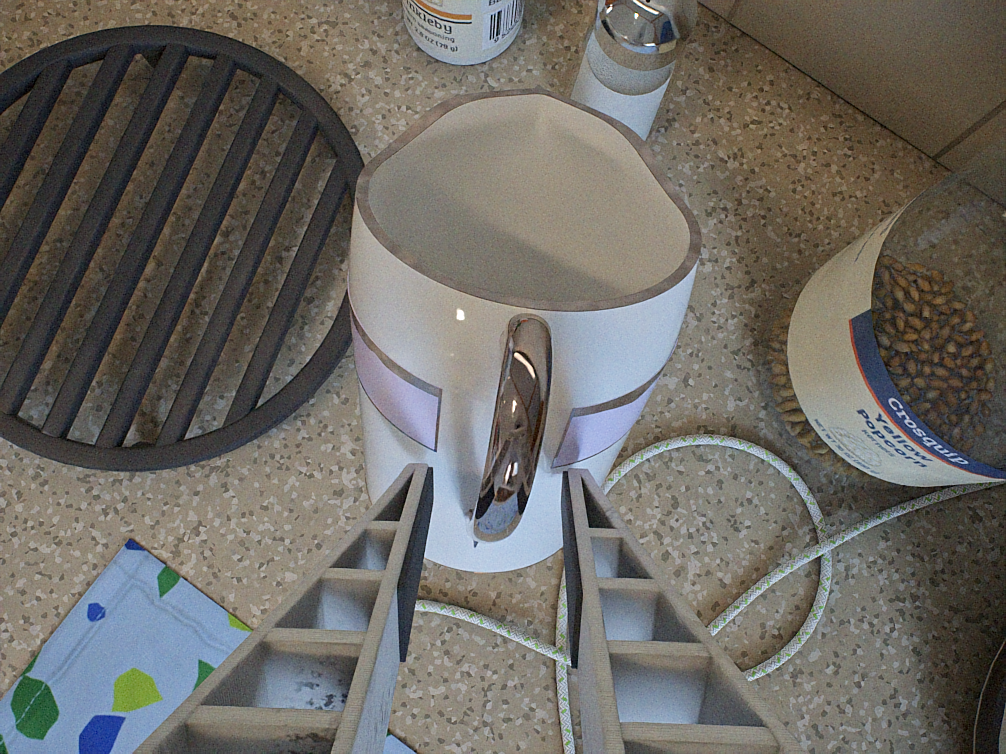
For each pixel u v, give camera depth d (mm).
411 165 167
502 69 339
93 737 287
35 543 298
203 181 325
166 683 291
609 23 256
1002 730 276
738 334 324
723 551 309
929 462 243
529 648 300
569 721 292
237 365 313
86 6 336
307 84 314
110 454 286
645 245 175
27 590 295
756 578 308
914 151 341
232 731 89
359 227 146
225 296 298
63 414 288
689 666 102
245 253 301
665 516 310
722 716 100
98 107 309
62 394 289
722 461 315
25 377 290
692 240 155
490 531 124
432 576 302
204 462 306
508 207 188
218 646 294
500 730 294
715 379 320
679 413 317
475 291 134
